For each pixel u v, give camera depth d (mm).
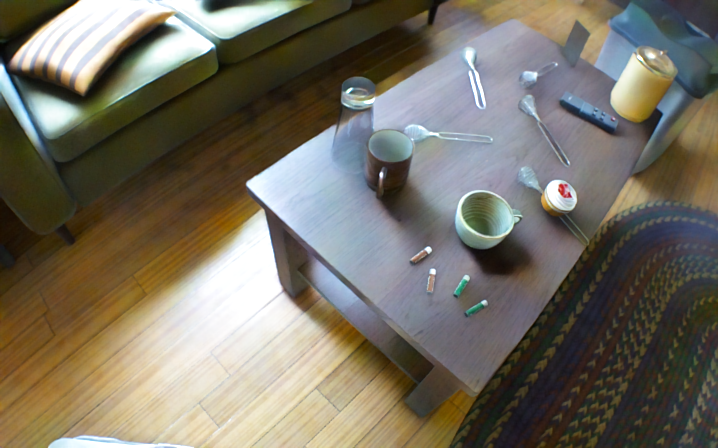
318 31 1353
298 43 1322
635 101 963
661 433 968
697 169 1583
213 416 943
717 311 1194
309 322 1101
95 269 1119
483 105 979
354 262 724
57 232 1079
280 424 950
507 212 737
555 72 1096
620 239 1326
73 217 1206
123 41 940
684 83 1114
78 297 1066
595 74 1119
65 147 881
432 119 935
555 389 1035
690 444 944
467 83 1021
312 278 1019
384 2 1500
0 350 941
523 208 819
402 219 781
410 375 909
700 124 1778
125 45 947
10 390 887
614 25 1247
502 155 893
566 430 975
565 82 1075
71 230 1180
